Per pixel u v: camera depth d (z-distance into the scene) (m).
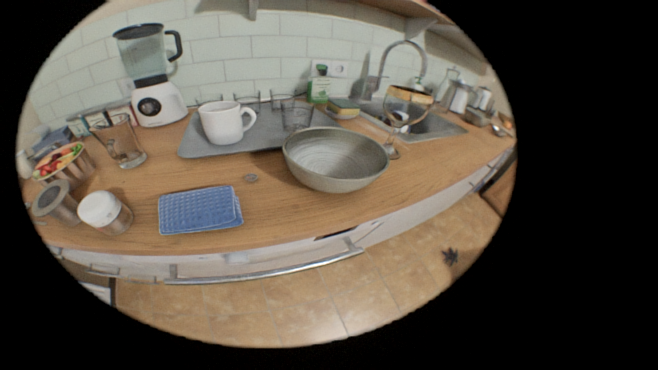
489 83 0.820
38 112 0.409
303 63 0.592
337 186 0.192
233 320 0.501
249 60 0.550
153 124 0.462
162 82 0.429
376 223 0.307
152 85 0.411
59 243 0.139
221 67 0.549
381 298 0.536
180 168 0.307
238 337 0.400
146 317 0.425
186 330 0.403
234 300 0.614
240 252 0.255
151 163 0.322
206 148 0.358
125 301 0.486
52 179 0.197
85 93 0.462
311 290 0.656
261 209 0.226
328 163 0.293
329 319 0.481
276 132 0.410
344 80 0.671
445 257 0.616
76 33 0.278
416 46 0.369
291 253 0.363
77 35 0.287
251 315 0.534
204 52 0.496
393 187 0.245
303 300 0.606
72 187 0.238
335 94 0.716
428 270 0.605
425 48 0.575
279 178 0.279
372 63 0.625
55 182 0.172
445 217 0.918
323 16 0.456
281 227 0.200
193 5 0.361
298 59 0.577
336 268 0.760
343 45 0.553
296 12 0.438
